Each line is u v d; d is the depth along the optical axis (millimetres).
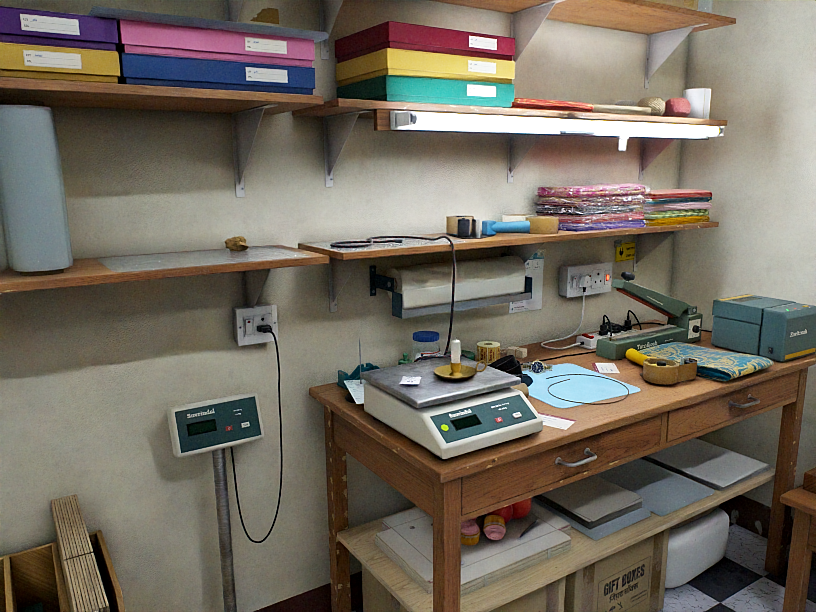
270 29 1333
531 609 1716
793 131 2208
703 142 2486
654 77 2420
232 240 1573
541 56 2115
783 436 2153
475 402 1439
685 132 2036
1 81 1108
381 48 1541
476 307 2144
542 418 1575
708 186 2490
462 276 1926
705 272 2543
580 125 1786
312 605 1990
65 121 1427
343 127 1677
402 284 1816
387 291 1888
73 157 1447
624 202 2095
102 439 1580
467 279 1937
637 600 1979
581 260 2373
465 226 1820
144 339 1594
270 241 1725
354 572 2056
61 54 1159
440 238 1746
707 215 2346
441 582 1402
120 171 1503
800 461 2320
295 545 1923
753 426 2452
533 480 1492
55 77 1164
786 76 2206
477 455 1375
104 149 1477
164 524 1698
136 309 1572
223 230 1653
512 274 2030
